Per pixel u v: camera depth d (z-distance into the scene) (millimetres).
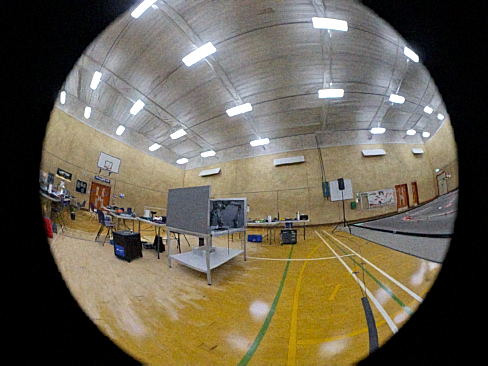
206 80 5241
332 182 8218
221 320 691
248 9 1710
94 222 2500
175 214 1812
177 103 6480
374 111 5630
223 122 8829
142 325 291
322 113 7083
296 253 2781
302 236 4999
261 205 9913
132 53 2116
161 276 1278
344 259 1786
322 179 8625
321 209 8189
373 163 7136
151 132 8867
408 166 5336
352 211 7237
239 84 5740
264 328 597
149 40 1973
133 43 1612
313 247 3096
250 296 1145
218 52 3752
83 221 1835
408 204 4930
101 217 1537
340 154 8426
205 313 759
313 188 8745
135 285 803
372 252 1585
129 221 5830
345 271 1329
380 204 6240
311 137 9620
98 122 4411
